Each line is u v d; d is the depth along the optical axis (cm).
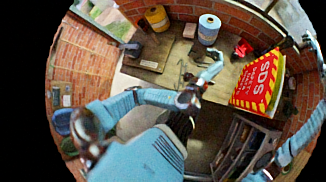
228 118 132.2
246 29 40.7
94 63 94.5
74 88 58.4
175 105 24.6
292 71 33.5
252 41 48.3
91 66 89.4
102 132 11.9
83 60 67.7
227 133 131.1
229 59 49.8
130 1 33.6
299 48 18.4
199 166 132.1
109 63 131.7
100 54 96.7
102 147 9.1
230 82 49.3
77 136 5.0
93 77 99.8
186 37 52.6
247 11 26.2
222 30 50.7
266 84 21.8
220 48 50.5
